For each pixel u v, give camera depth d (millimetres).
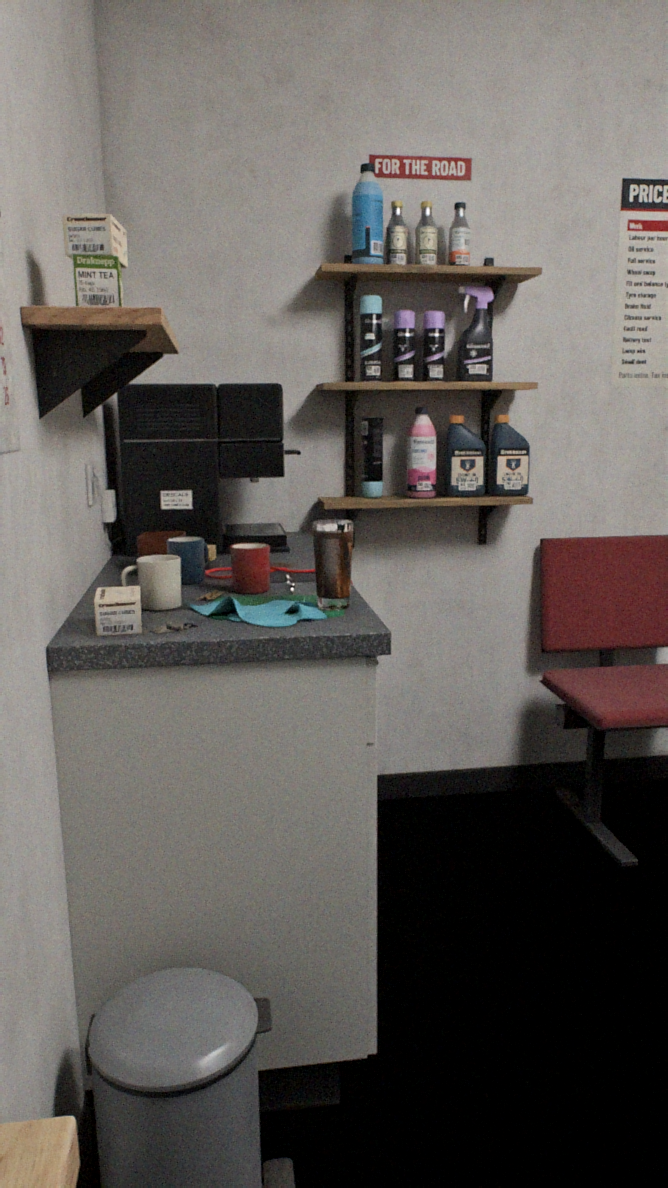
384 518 2621
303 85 2339
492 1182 1406
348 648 1370
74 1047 1411
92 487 1801
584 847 2485
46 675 1302
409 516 2632
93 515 1863
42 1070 1174
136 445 2066
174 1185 1188
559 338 2585
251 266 2416
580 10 2403
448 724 2794
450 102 2403
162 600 1524
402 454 2589
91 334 1308
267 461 2119
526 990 1872
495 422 2519
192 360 2445
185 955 1451
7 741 1054
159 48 2270
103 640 1335
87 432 1821
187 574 1761
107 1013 1265
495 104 2421
